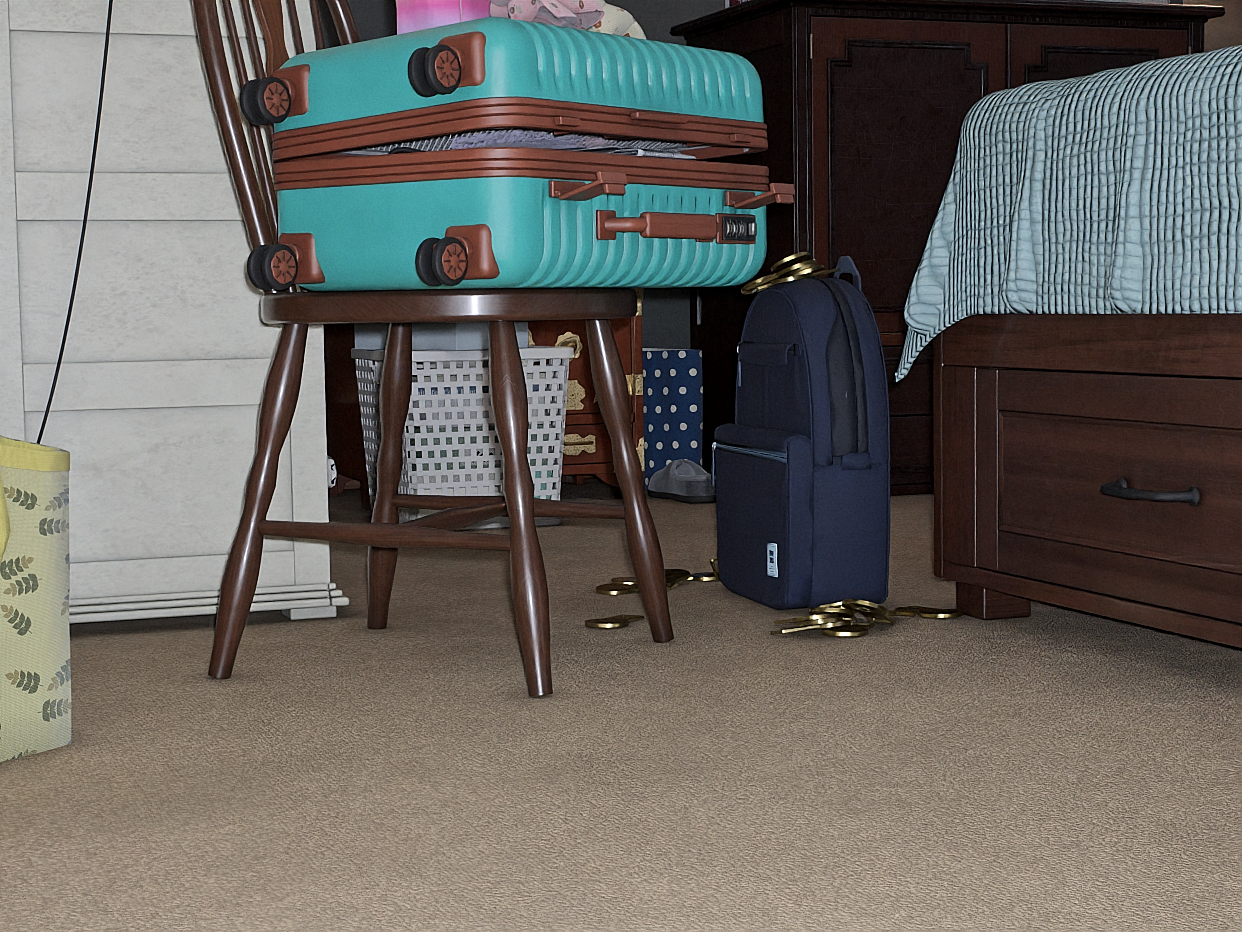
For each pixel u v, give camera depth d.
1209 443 2.178
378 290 2.205
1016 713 2.050
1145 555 2.288
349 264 2.155
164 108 2.647
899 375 2.649
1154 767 1.806
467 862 1.533
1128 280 2.230
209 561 2.702
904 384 4.330
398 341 2.539
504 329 2.200
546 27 2.097
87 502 2.649
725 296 4.564
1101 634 2.521
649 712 2.084
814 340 2.707
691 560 3.308
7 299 2.590
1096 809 1.661
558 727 2.017
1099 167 2.283
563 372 3.828
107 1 2.607
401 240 2.105
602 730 2.000
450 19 2.247
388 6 4.650
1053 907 1.397
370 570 2.626
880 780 1.773
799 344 2.711
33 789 1.789
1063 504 2.440
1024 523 2.521
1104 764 1.821
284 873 1.511
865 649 2.439
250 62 2.681
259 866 1.531
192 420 2.688
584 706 2.120
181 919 1.400
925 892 1.437
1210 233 2.109
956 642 2.479
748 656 2.404
